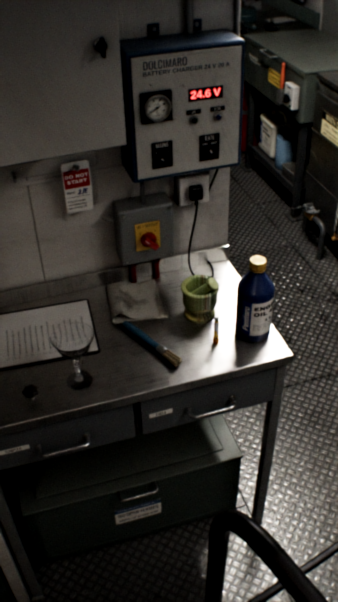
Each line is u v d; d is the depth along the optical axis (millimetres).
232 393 1567
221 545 857
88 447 1534
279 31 3672
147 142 1418
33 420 1400
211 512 2145
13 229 1590
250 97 3841
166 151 1444
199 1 1357
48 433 1459
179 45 1305
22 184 1516
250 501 2207
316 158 3227
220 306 1681
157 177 1488
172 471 1939
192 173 1610
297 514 2154
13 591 1852
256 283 1463
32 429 1435
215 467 1973
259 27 3803
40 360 1541
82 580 1997
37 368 1526
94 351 1560
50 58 1080
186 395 1519
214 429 2062
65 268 1713
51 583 1991
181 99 1374
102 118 1182
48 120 1153
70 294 1749
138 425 1565
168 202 1597
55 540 1975
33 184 1526
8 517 1635
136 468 1946
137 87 1327
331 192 3159
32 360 1542
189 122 1416
